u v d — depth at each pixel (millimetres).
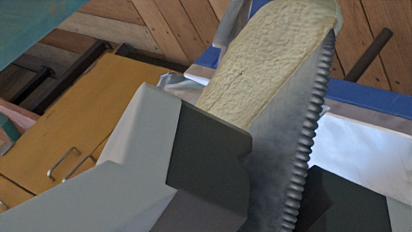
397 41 1599
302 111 84
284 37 92
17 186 2254
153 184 68
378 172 558
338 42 1754
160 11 2272
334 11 90
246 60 95
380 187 574
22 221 56
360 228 79
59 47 3198
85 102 2441
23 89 3486
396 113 513
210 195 71
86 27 2794
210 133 78
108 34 2699
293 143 83
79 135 2311
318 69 85
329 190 82
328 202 81
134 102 80
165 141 73
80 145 2268
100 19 2640
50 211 58
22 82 3714
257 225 81
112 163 67
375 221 81
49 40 3217
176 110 79
